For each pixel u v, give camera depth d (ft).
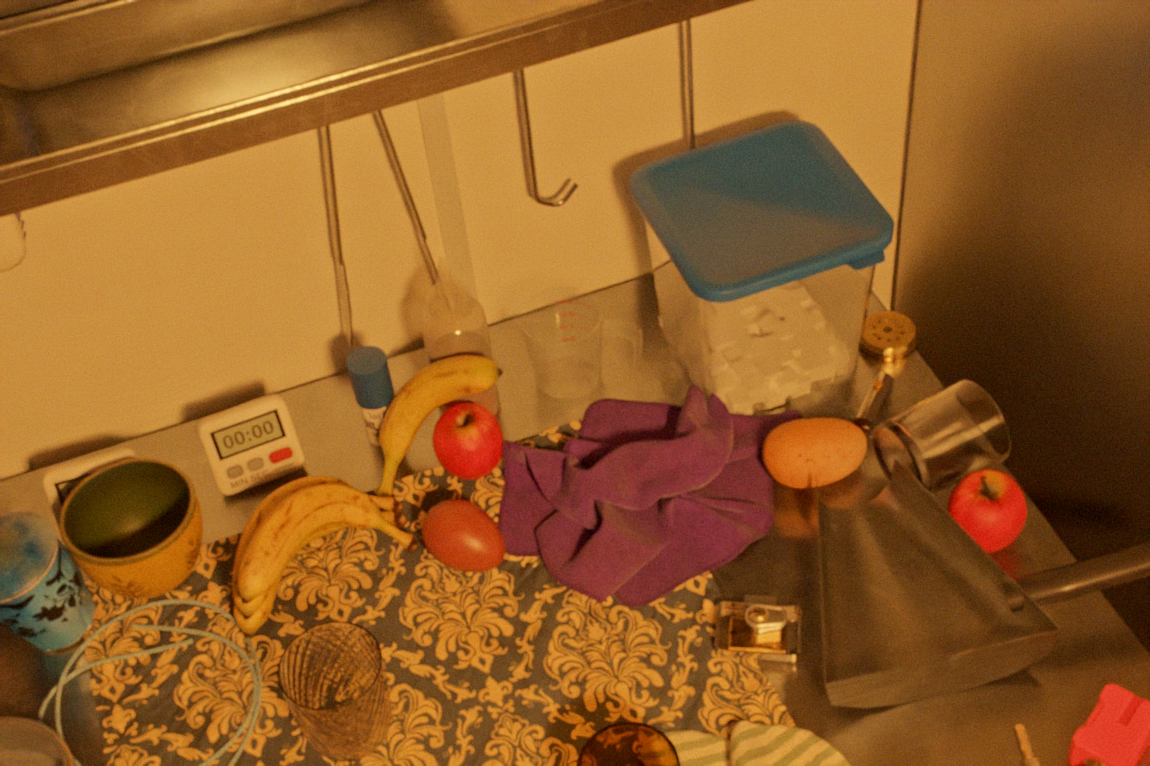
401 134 4.877
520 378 5.291
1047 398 5.180
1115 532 5.041
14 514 4.571
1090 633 4.473
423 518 4.927
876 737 4.310
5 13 3.204
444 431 4.909
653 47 4.991
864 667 4.429
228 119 3.344
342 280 5.010
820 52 5.241
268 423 4.982
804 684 4.435
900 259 5.910
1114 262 4.557
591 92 5.022
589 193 5.294
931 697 4.377
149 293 4.947
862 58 5.321
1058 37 4.474
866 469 4.919
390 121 4.832
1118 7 4.172
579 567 4.667
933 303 5.761
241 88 3.354
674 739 4.336
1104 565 4.351
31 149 3.270
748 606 4.583
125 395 5.181
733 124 5.314
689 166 4.977
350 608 4.724
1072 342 4.917
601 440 5.068
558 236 5.372
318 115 3.410
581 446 4.960
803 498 4.864
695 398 5.012
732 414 5.041
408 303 5.337
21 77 3.330
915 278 5.839
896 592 4.608
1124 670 4.389
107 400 5.170
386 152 4.902
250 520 4.664
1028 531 4.718
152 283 4.926
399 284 5.269
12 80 3.335
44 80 3.350
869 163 5.655
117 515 4.874
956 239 5.433
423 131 4.885
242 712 4.518
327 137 4.607
